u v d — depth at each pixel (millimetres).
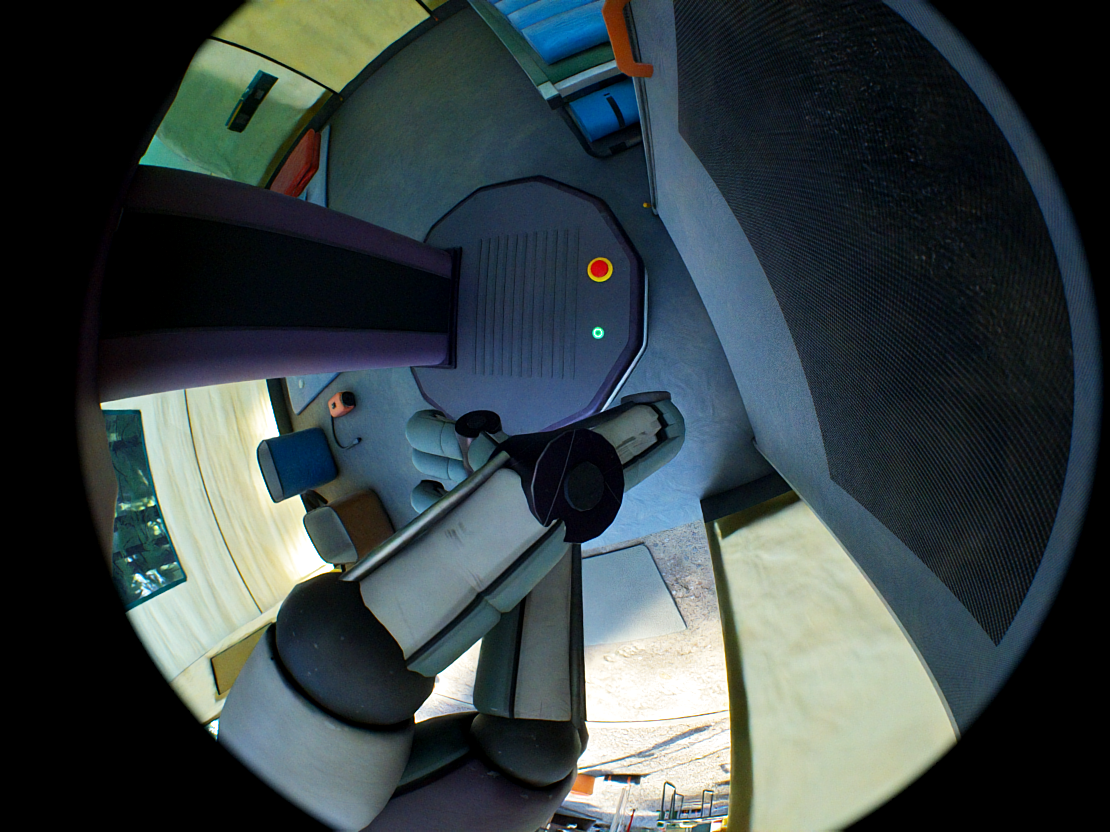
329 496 1257
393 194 958
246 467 912
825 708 132
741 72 113
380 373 1035
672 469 808
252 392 1081
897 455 138
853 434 200
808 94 82
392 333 468
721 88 145
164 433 438
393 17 620
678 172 363
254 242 197
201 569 404
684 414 787
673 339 775
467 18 796
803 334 243
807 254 179
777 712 165
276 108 692
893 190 73
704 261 487
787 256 210
